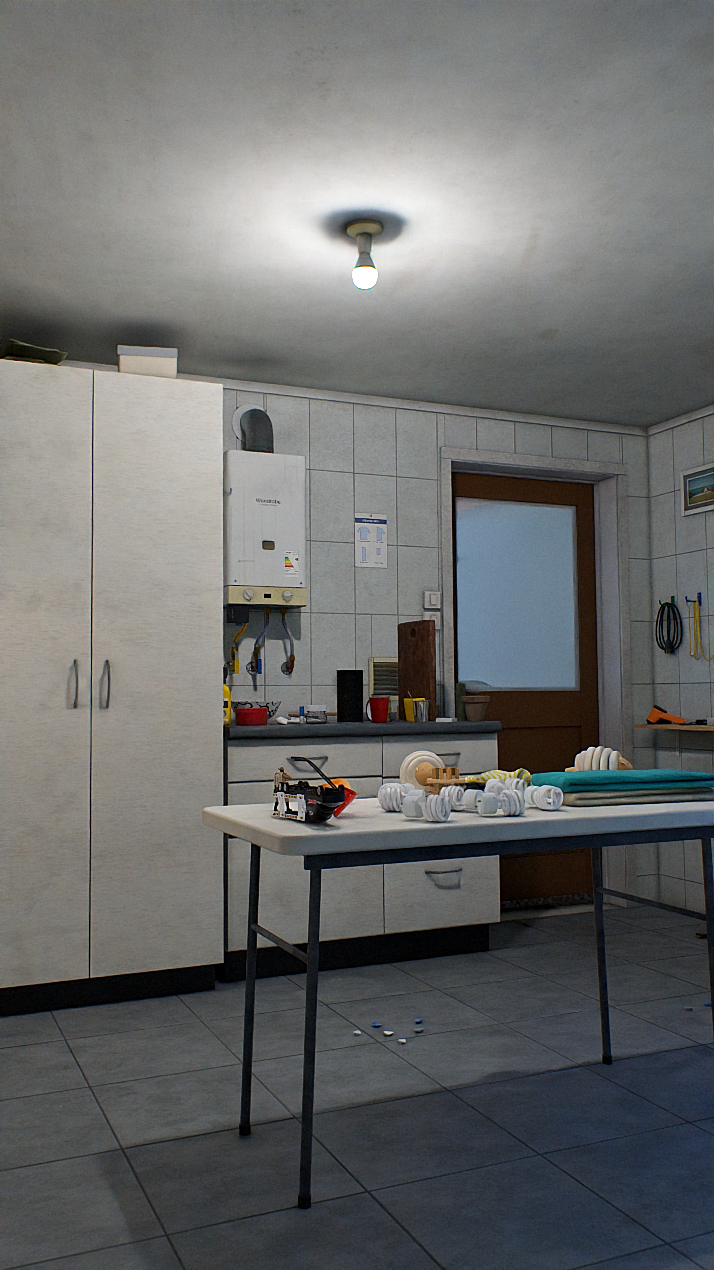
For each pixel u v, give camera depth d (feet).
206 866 11.746
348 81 7.323
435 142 8.141
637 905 16.379
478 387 14.636
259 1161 7.493
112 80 7.287
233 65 7.126
